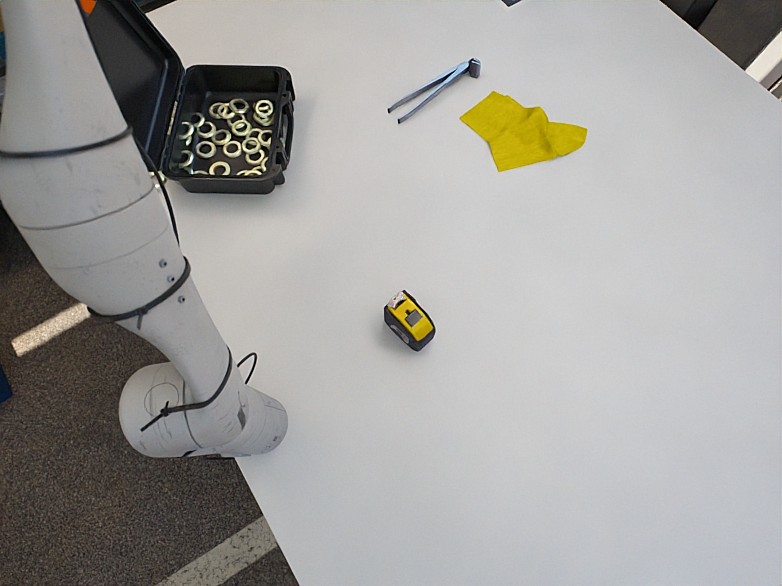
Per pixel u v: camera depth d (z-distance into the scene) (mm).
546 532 675
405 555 664
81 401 1577
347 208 863
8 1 235
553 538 672
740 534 674
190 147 891
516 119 931
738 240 841
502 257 829
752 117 939
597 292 806
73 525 1445
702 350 770
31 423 1552
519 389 747
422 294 804
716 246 837
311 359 764
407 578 654
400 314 703
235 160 896
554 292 805
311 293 804
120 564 1408
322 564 660
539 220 855
